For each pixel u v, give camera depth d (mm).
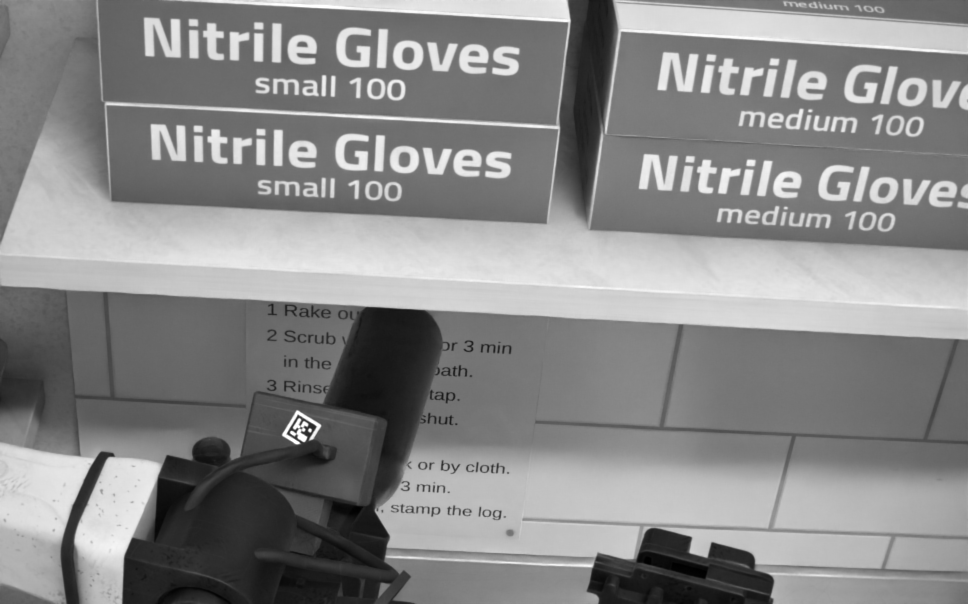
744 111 871
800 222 916
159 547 733
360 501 856
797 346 1203
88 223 889
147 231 887
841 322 893
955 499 1296
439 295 880
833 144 884
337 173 896
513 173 898
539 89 868
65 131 957
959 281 907
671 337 1197
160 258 870
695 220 914
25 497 746
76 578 744
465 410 1234
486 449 1257
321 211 911
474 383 1218
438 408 1232
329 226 903
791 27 857
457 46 852
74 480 756
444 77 863
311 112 875
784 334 1196
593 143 911
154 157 888
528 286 877
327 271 872
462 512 1296
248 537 750
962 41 861
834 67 856
